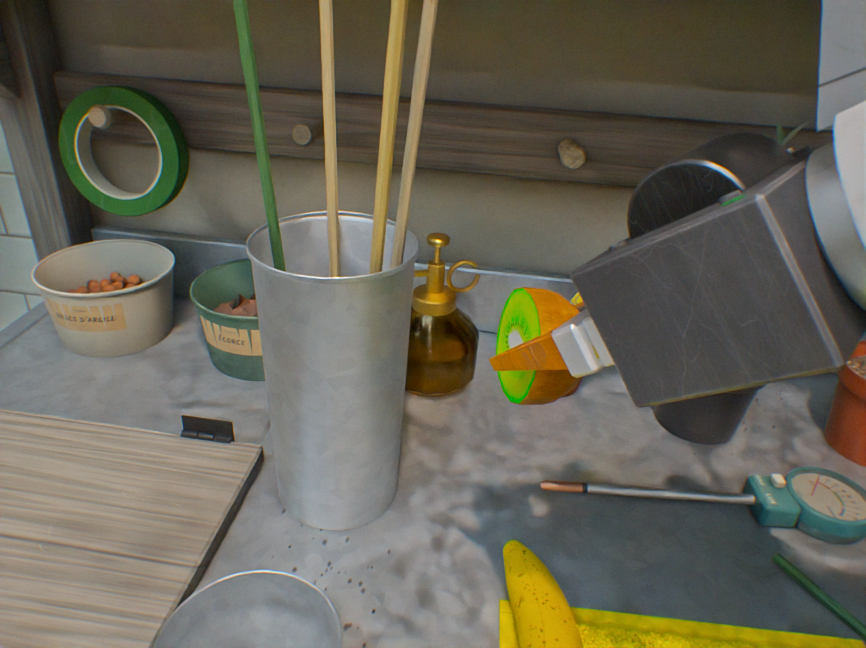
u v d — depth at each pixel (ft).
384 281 1.169
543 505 1.554
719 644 1.241
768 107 1.872
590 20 1.833
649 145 1.842
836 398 1.762
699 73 1.856
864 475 1.699
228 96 1.959
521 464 1.676
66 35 2.082
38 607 1.198
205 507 1.427
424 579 1.356
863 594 1.373
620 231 2.118
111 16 2.031
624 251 0.688
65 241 2.198
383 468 1.425
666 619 1.283
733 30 1.792
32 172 2.088
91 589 1.236
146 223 2.375
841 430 1.745
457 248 2.235
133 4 2.003
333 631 1.108
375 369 1.259
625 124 1.824
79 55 2.108
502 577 1.369
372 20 1.921
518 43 1.891
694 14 1.787
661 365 0.706
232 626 1.169
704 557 1.440
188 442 1.608
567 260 2.195
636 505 1.568
